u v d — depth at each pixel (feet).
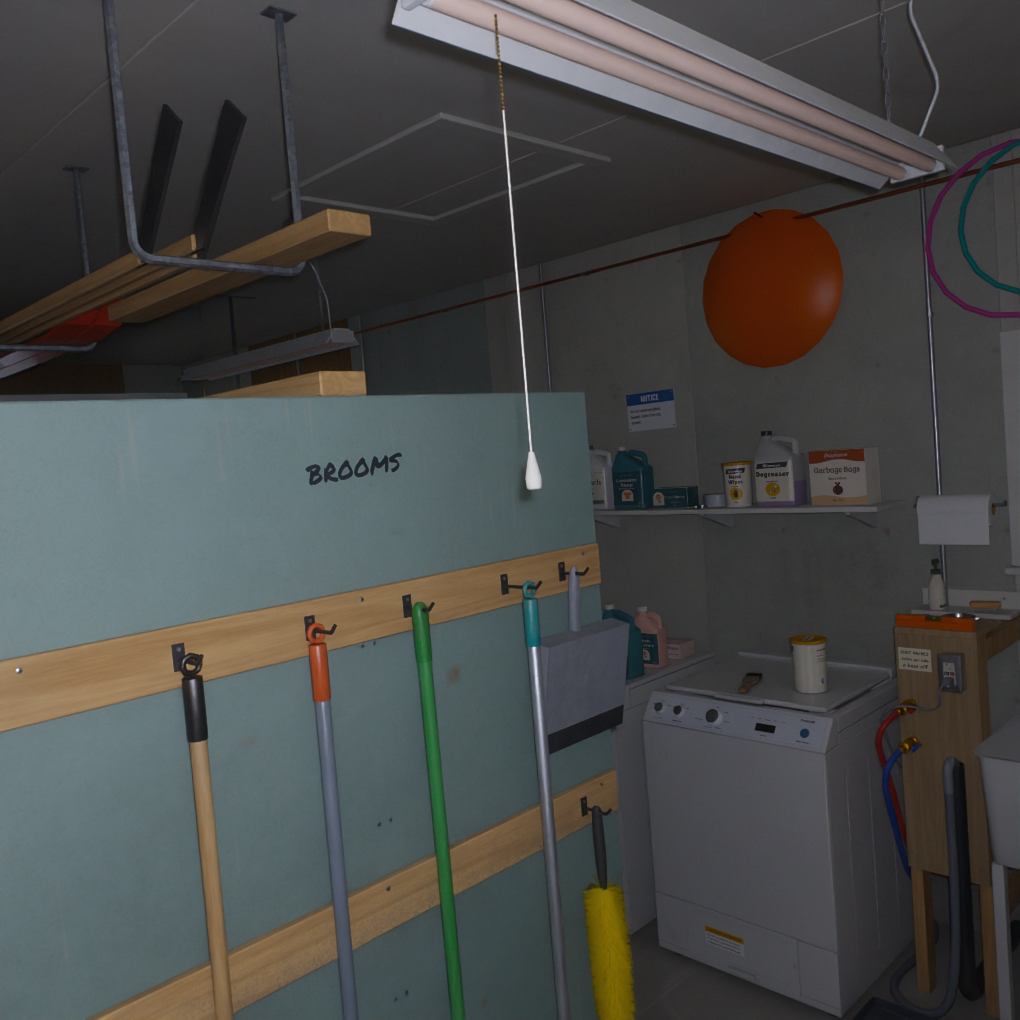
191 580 4.250
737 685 10.498
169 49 6.315
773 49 7.147
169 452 4.188
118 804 3.996
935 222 10.313
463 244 12.833
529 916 5.774
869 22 6.808
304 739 4.656
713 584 12.865
